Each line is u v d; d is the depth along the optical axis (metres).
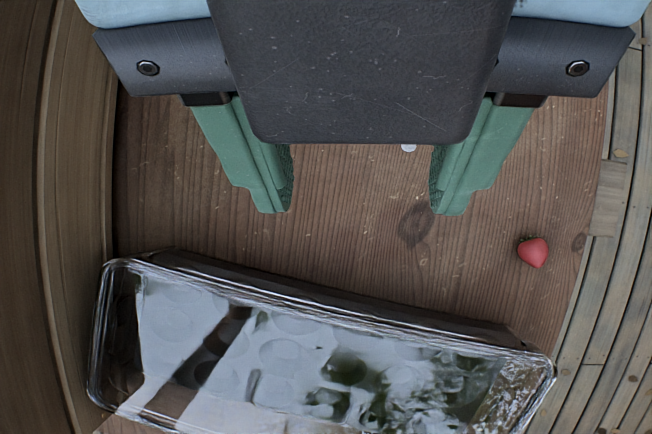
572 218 0.305
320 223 0.320
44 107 0.223
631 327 1.071
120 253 0.337
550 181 0.303
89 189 0.281
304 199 0.319
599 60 0.061
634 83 0.992
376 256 0.320
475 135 0.100
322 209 0.319
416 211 0.314
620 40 0.056
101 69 0.275
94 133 0.280
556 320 0.315
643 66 0.986
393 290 0.322
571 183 0.302
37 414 0.210
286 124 0.054
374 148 0.311
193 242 0.330
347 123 0.054
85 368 0.271
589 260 1.065
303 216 0.321
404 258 0.319
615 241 1.049
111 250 0.315
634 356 1.081
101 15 0.056
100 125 0.286
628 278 1.057
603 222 0.336
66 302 0.255
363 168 0.313
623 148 1.018
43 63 0.218
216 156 0.321
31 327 0.218
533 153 0.302
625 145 1.016
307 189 0.318
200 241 0.330
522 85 0.070
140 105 0.321
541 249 0.287
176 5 0.056
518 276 0.313
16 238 0.208
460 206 0.136
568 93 0.070
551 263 0.310
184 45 0.064
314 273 0.325
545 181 0.303
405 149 0.061
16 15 0.180
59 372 0.243
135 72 0.070
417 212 0.314
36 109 0.222
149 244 0.334
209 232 0.328
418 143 0.057
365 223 0.318
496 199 0.308
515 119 0.091
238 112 0.096
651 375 1.083
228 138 0.105
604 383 1.098
